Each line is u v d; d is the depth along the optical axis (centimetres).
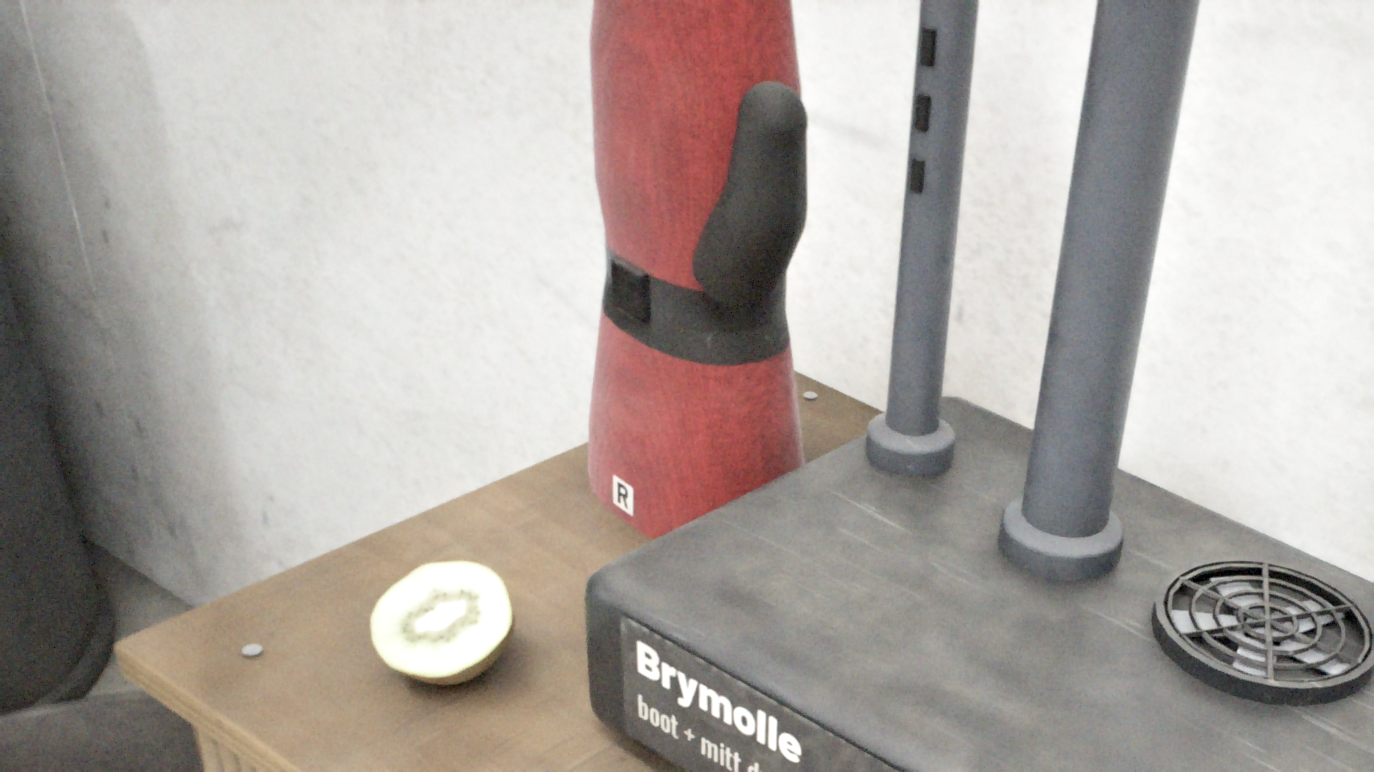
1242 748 60.2
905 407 71.3
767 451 79.0
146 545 161.3
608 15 69.4
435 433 123.6
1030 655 63.0
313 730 66.9
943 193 65.4
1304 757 60.3
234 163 121.8
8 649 139.3
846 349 95.6
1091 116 57.0
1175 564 69.8
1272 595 67.5
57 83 130.4
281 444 137.3
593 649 65.1
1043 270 85.0
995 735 58.8
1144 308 62.1
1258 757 59.9
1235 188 76.6
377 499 132.8
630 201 72.8
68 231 140.6
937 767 57.3
